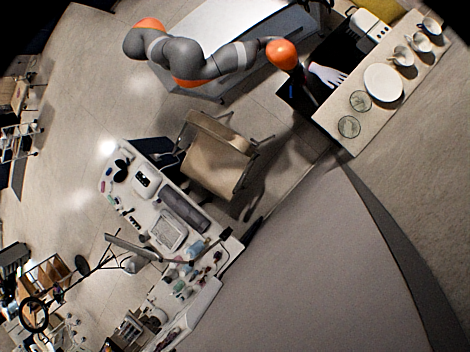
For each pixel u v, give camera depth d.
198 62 0.816
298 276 0.489
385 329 0.184
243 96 2.148
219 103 2.150
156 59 0.876
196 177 2.014
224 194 2.006
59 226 3.410
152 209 1.882
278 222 1.387
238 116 2.225
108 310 3.696
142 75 2.286
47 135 2.912
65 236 3.434
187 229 1.857
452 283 0.145
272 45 0.871
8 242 4.405
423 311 0.153
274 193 2.387
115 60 2.282
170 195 1.730
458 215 0.183
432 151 0.312
